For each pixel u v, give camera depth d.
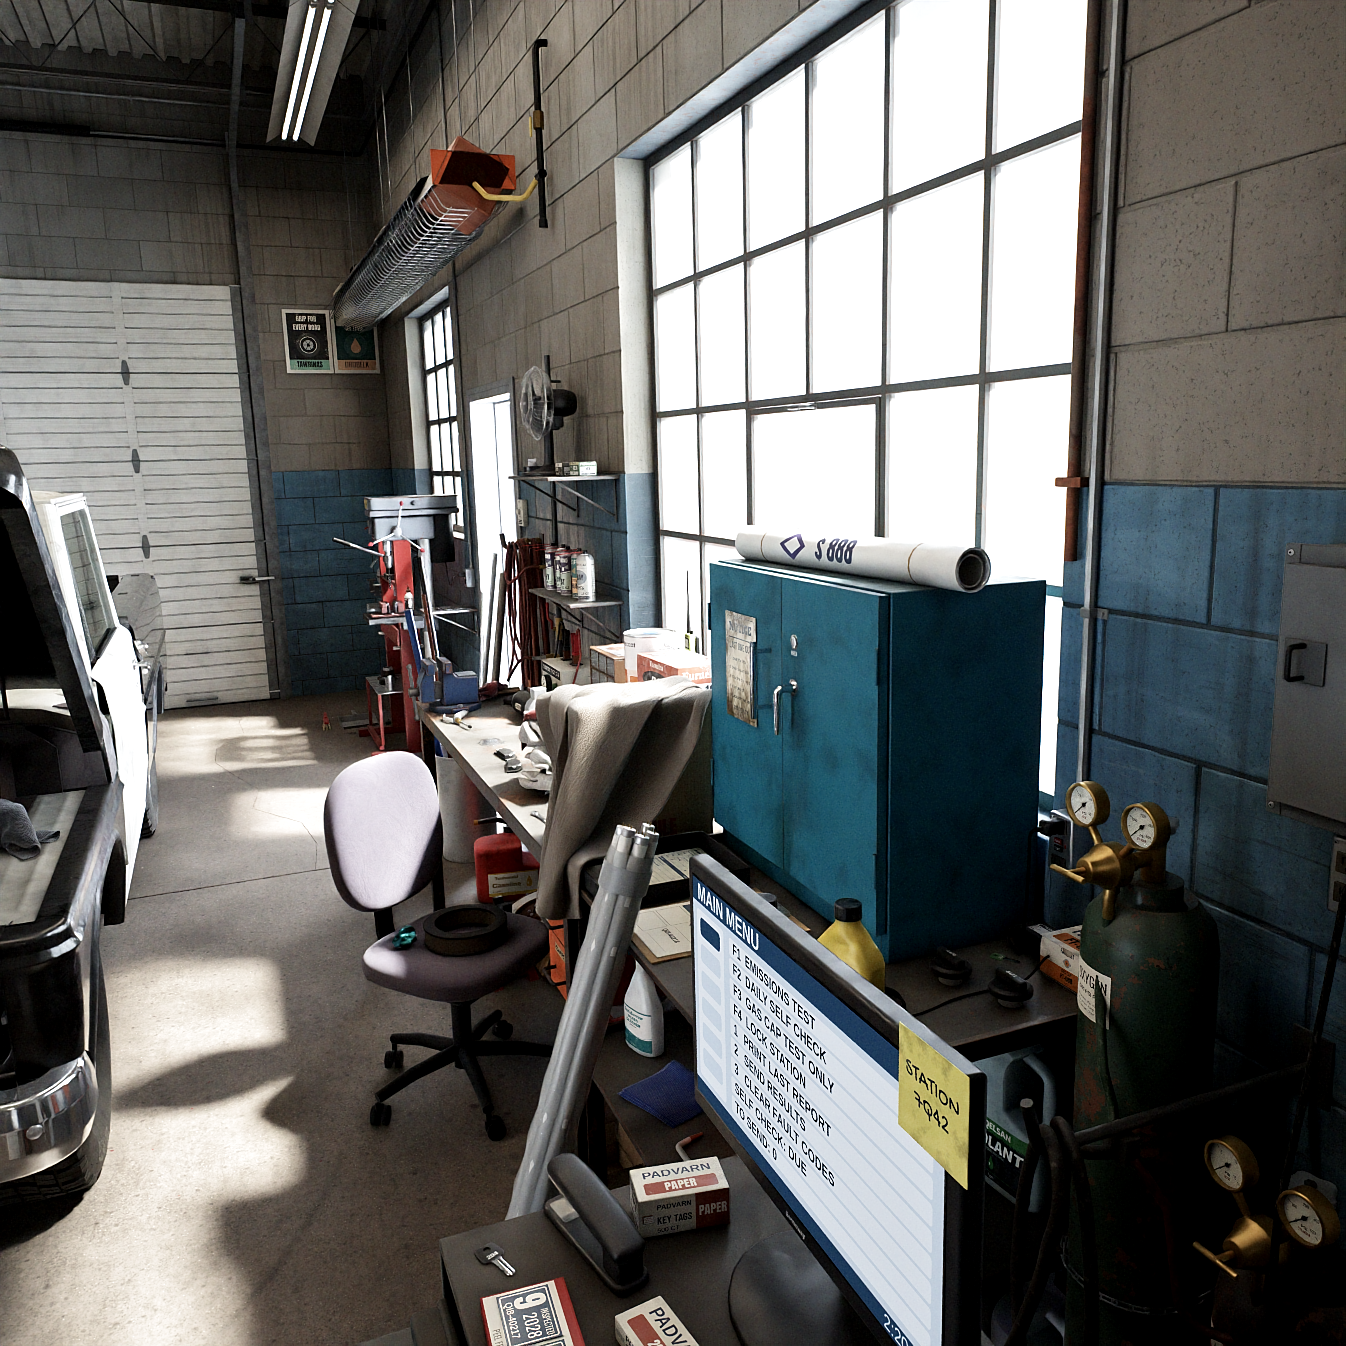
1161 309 1.636
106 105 7.693
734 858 2.311
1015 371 2.109
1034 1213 1.866
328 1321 2.404
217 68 7.905
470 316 5.758
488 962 3.024
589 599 3.969
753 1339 0.934
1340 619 1.305
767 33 2.633
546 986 3.881
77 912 2.349
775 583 2.093
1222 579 1.581
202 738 7.532
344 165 8.313
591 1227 1.022
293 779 6.500
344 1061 3.435
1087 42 1.688
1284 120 1.429
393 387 8.321
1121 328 1.710
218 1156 2.984
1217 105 1.518
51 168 7.633
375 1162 2.938
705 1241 1.063
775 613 2.104
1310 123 1.397
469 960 3.043
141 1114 3.188
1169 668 1.685
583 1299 0.995
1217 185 1.534
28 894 2.391
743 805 2.324
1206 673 1.622
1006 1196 1.899
